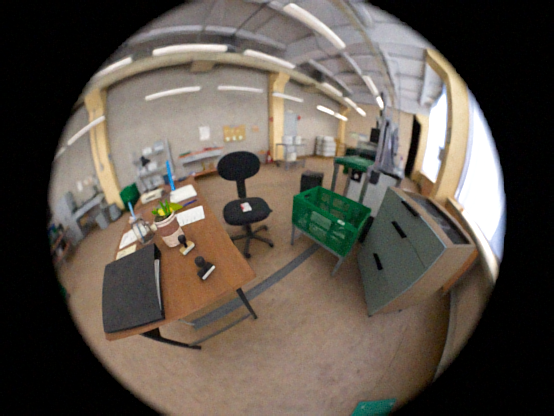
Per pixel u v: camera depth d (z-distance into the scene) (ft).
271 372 1.462
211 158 12.041
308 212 3.443
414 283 1.140
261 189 8.945
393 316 2.045
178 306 0.792
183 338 1.798
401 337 1.417
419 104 8.115
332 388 0.942
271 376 1.375
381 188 4.510
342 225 2.716
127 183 6.899
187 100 7.439
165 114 6.834
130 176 6.924
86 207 3.018
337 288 3.202
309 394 0.913
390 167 4.020
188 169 10.931
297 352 1.866
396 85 7.353
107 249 3.292
